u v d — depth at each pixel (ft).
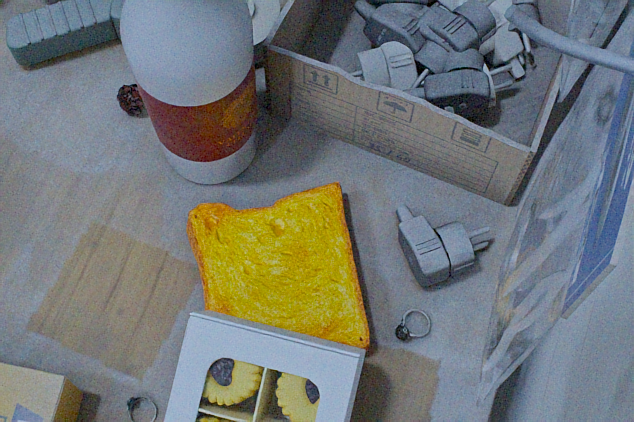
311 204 2.288
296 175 2.401
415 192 2.384
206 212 2.280
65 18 2.431
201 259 2.233
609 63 0.731
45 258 2.315
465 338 2.244
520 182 2.396
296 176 2.400
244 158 2.330
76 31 2.431
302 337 2.016
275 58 2.202
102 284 2.291
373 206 2.370
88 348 2.232
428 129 2.202
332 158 2.419
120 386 2.198
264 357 1.947
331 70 2.152
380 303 2.275
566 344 1.910
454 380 2.206
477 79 2.306
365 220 2.356
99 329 2.249
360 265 2.311
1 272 2.301
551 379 1.949
